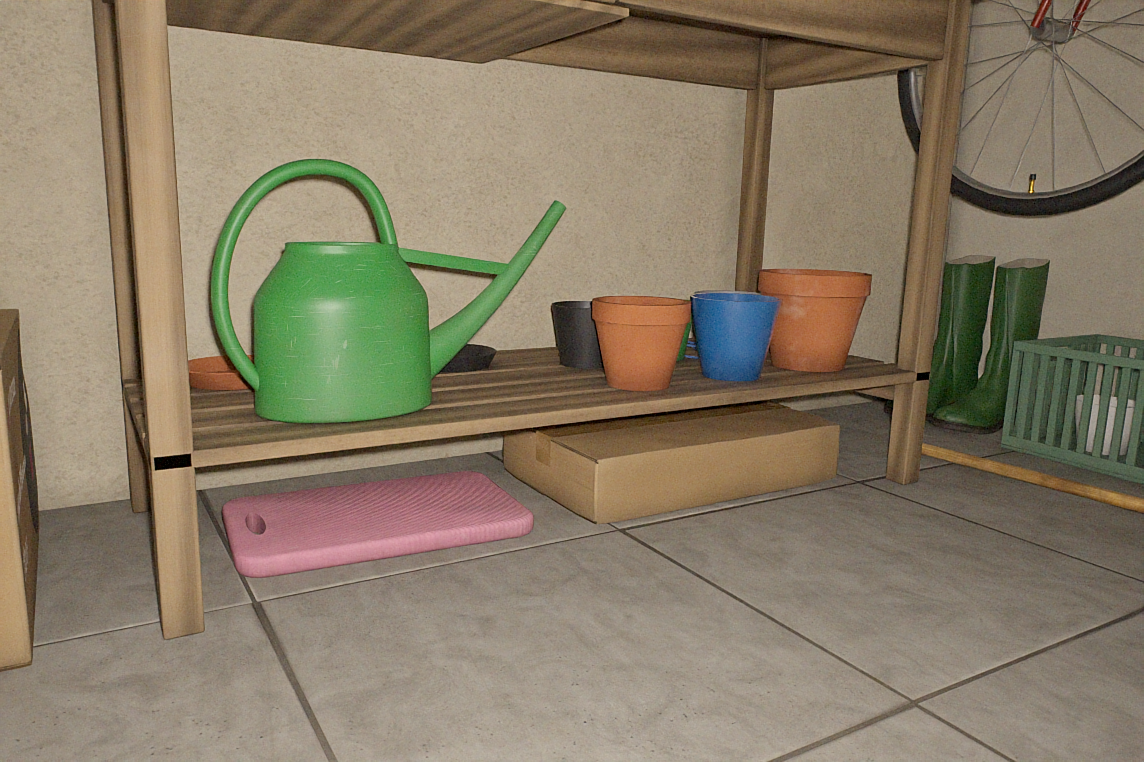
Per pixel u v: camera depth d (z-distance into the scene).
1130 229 1.808
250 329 1.347
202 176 1.272
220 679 0.814
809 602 1.014
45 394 1.219
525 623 0.941
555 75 1.538
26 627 0.818
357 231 1.405
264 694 0.790
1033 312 1.878
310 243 1.039
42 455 1.230
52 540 1.137
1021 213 1.677
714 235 1.792
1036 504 1.392
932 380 2.004
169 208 0.811
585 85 1.573
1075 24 1.623
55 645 0.868
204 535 1.168
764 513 1.316
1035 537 1.246
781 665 0.866
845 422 1.920
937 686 0.838
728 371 1.301
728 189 1.789
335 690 0.801
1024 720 0.781
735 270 1.839
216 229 1.295
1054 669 0.873
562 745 0.727
